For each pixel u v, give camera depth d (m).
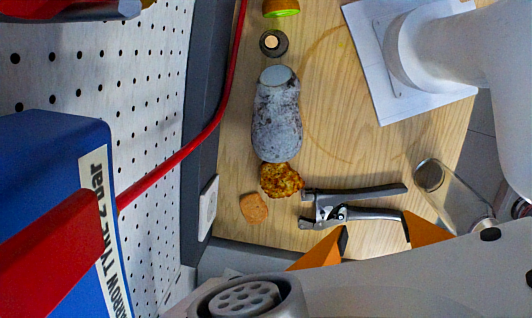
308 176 0.482
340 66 0.419
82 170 0.097
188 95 0.357
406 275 0.061
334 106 0.440
